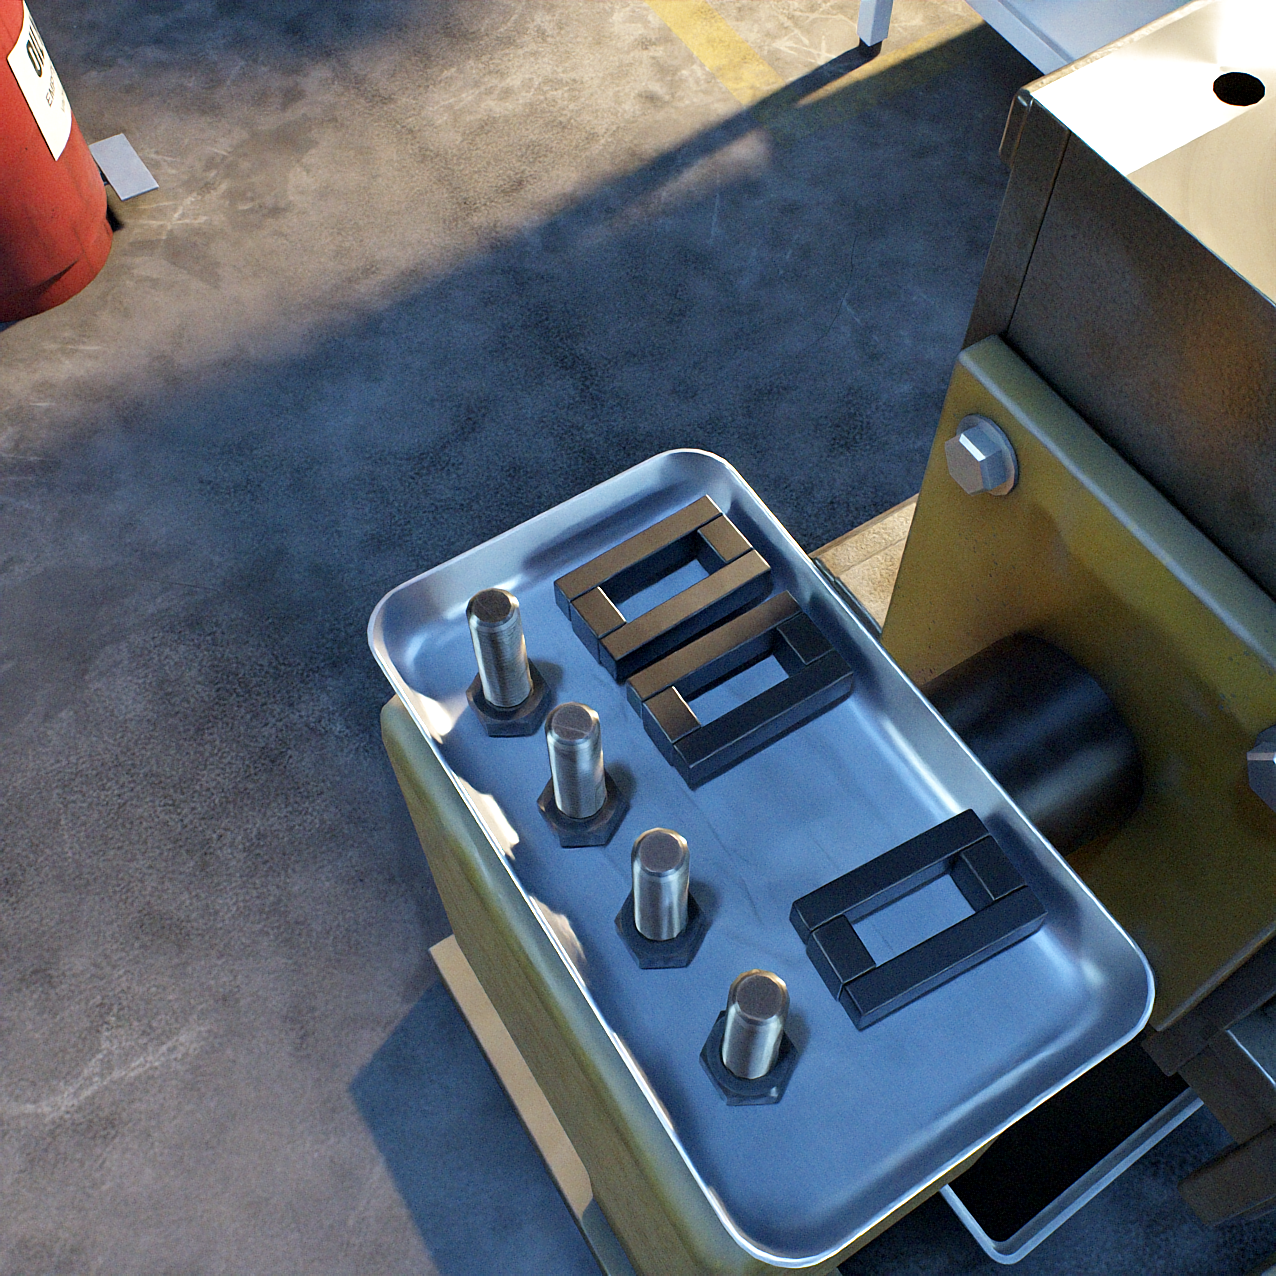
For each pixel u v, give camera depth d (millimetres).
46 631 1558
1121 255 468
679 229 1877
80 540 1619
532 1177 1272
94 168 1789
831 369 1754
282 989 1357
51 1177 1276
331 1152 1283
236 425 1705
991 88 2008
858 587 775
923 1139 397
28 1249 1248
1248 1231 1256
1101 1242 1249
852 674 453
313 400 1726
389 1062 1322
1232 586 483
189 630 1560
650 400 1729
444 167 1931
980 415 542
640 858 374
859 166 1934
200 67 2022
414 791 479
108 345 1767
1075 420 520
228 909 1397
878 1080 407
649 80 2021
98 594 1583
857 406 1724
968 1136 386
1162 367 476
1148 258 458
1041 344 524
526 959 443
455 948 1295
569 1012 432
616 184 1917
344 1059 1324
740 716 443
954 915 432
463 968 1286
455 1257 1240
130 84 2002
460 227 1875
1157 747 548
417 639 477
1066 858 657
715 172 1929
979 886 418
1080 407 522
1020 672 568
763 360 1762
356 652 1546
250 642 1552
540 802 437
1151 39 482
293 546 1617
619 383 1743
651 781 454
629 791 452
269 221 1876
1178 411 479
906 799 451
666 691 448
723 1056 393
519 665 435
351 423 1708
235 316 1793
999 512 563
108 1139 1291
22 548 1613
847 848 442
